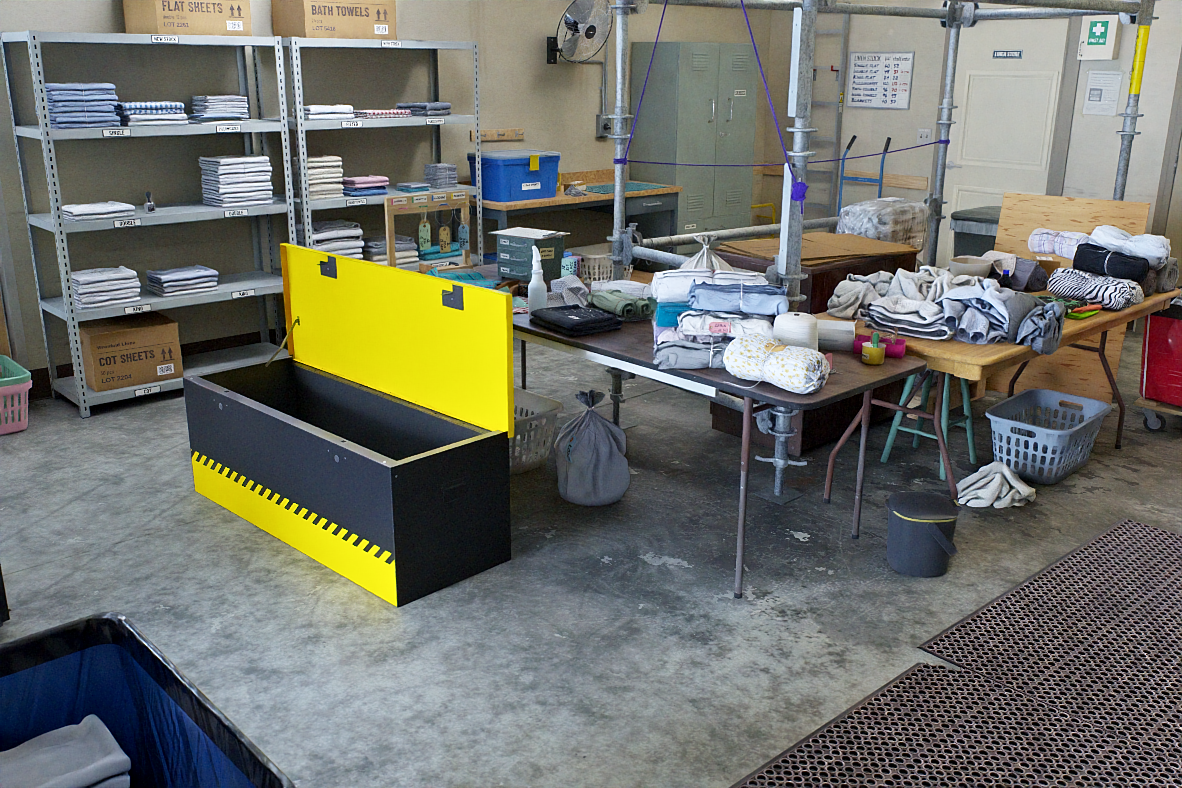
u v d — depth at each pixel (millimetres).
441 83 6810
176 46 5641
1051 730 2860
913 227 5628
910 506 3702
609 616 3444
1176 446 5034
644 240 5057
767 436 4966
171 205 5678
